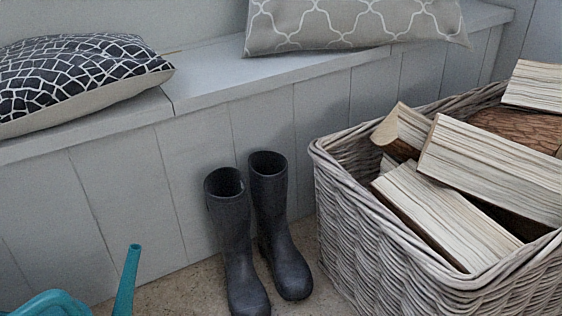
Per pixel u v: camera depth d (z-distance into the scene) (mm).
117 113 753
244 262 909
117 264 921
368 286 792
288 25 880
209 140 880
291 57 929
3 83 669
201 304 936
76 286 897
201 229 989
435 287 584
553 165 682
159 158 844
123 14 944
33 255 814
